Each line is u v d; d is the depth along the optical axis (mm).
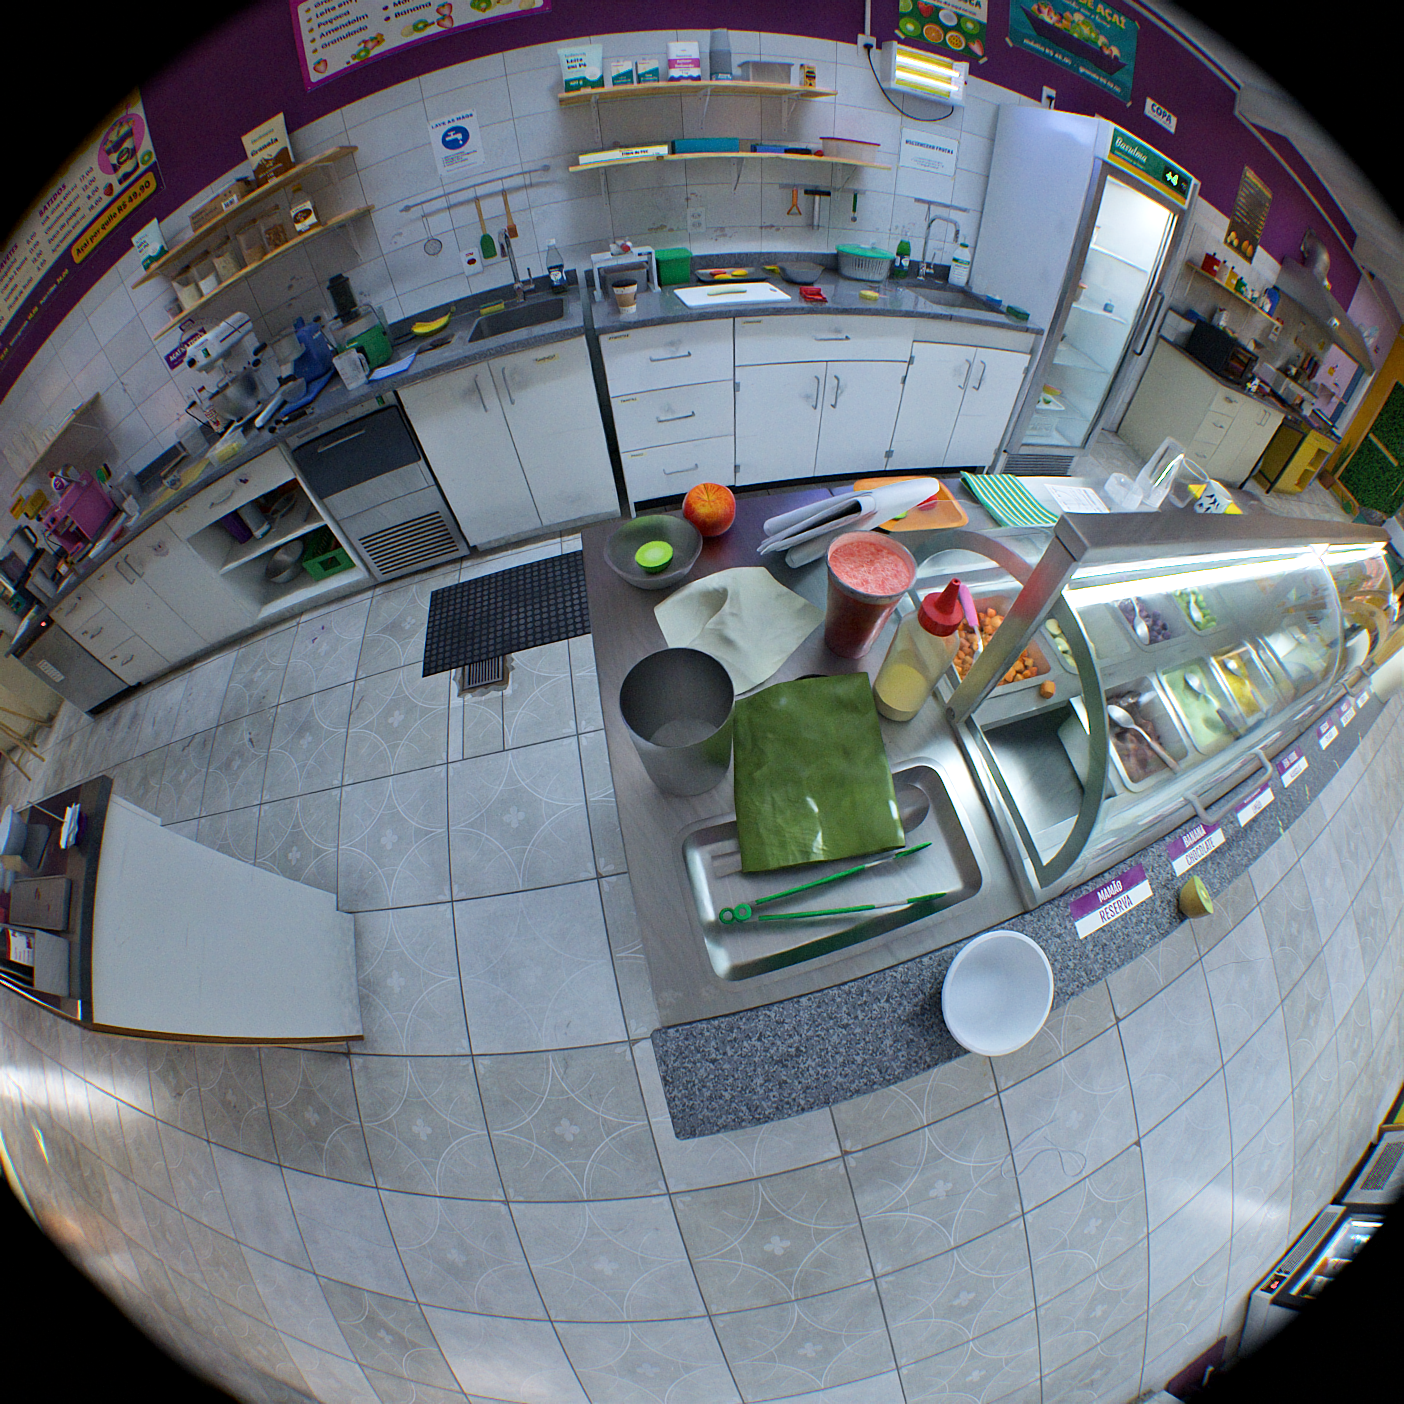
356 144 706
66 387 663
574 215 1285
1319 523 354
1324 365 1578
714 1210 883
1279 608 646
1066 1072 975
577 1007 1177
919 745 540
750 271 1573
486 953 1245
